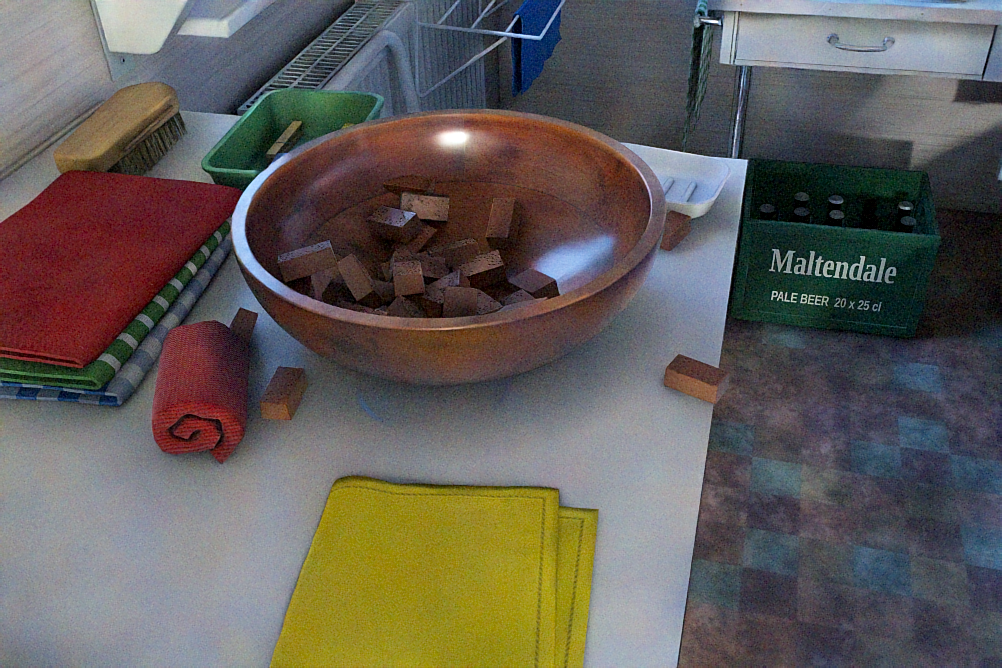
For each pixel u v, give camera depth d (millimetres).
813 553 1679
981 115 2408
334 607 521
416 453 620
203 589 540
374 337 576
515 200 773
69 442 639
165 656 506
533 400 656
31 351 639
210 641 513
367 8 1599
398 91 1621
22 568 556
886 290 2083
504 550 549
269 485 602
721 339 702
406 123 795
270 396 647
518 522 563
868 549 1682
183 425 592
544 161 791
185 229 759
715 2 1764
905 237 1997
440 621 513
